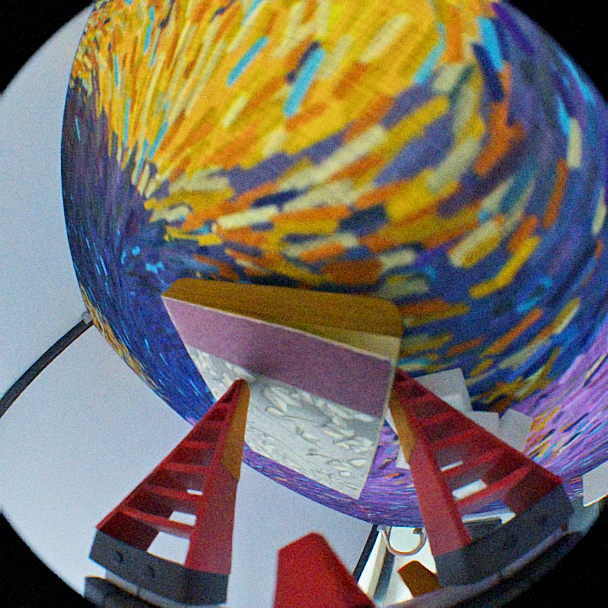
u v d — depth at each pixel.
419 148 0.062
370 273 0.095
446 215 0.070
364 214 0.083
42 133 0.101
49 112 0.091
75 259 0.267
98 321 0.371
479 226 0.066
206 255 0.129
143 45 0.059
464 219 0.067
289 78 0.062
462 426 0.061
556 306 0.062
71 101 0.097
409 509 0.274
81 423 0.301
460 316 0.087
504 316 0.077
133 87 0.079
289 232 0.100
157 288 0.175
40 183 0.143
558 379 0.073
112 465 0.295
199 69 0.067
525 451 0.109
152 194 0.120
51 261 0.234
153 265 0.160
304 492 0.418
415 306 0.094
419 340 0.102
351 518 0.466
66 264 0.272
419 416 0.078
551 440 0.092
